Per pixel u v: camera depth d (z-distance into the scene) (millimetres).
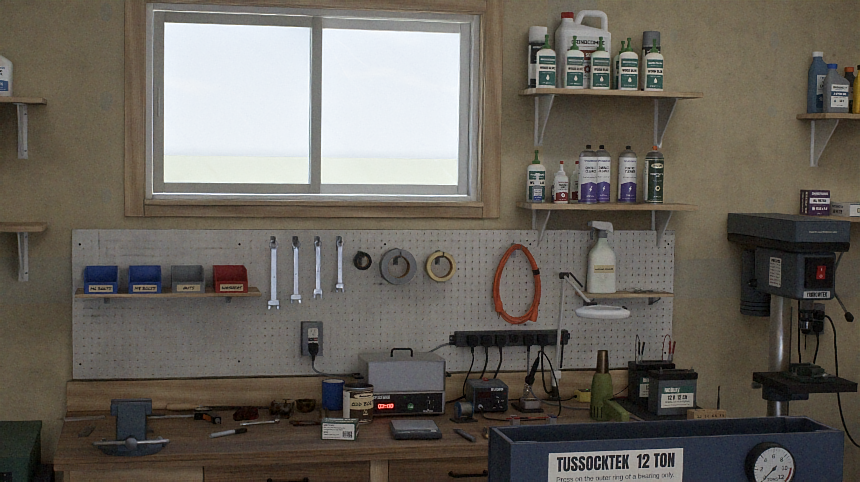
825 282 4403
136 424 3680
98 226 4395
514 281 4705
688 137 4838
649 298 4822
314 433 4124
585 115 4744
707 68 4835
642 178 4810
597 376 4381
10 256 4340
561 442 1807
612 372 4816
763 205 4925
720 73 4848
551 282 4736
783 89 4909
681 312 4882
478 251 4667
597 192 4698
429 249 4627
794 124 4929
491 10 4626
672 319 4850
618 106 4770
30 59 4309
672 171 4834
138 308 4420
